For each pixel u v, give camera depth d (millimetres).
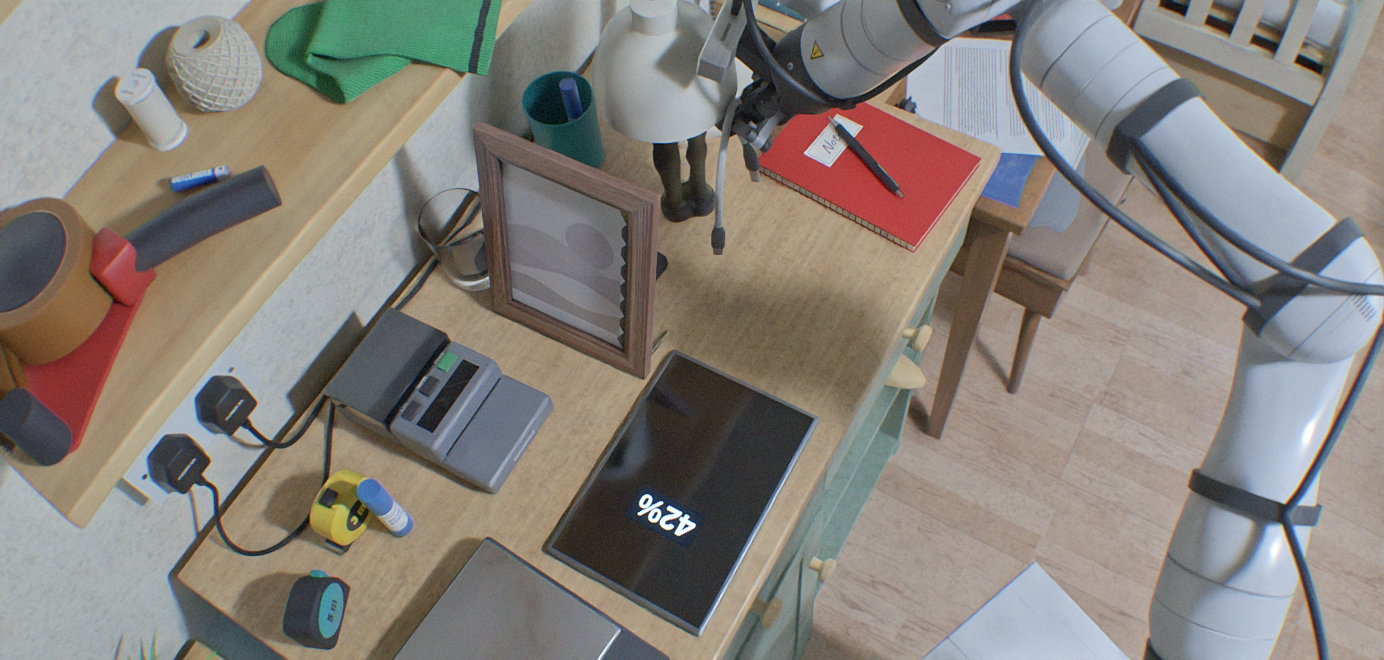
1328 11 1826
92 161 746
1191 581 663
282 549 1010
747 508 989
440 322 1127
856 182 1165
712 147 1221
